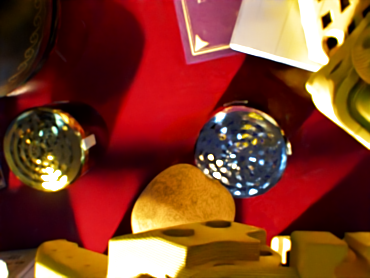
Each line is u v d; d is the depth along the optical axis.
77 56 0.426
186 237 0.061
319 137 0.405
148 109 0.427
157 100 0.424
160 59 0.413
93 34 0.418
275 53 0.178
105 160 0.449
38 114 0.366
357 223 0.420
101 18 0.413
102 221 0.468
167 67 0.414
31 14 0.170
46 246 0.111
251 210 0.435
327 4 0.154
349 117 0.081
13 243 0.496
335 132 0.402
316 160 0.411
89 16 0.414
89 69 0.428
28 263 0.451
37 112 0.366
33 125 0.368
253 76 0.402
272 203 0.430
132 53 0.416
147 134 0.434
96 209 0.466
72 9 0.415
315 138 0.406
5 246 0.499
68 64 0.430
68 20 0.419
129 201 0.457
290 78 0.396
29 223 0.485
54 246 0.111
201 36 0.275
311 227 0.429
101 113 0.437
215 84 0.410
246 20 0.177
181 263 0.056
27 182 0.385
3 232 0.495
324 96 0.090
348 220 0.421
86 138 0.374
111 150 0.445
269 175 0.343
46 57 0.203
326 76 0.094
